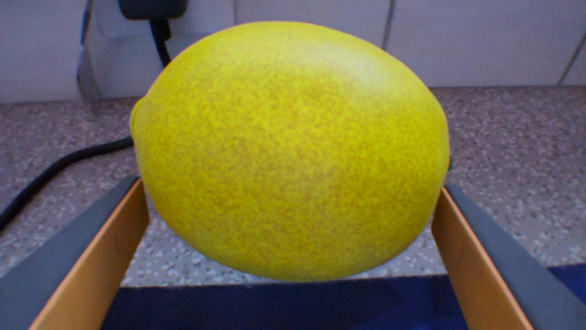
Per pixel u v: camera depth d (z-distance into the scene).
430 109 0.101
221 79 0.093
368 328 0.176
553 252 0.202
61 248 0.088
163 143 0.096
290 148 0.087
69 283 0.081
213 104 0.091
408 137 0.094
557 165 0.244
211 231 0.097
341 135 0.088
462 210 0.107
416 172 0.095
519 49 0.279
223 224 0.095
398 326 0.176
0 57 0.257
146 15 0.208
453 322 0.177
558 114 0.278
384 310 0.181
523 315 0.074
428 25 0.262
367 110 0.090
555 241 0.207
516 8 0.255
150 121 0.101
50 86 0.277
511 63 0.287
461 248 0.103
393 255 0.106
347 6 0.249
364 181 0.089
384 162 0.090
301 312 0.181
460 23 0.262
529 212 0.220
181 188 0.095
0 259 0.197
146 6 0.204
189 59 0.101
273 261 0.098
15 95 0.280
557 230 0.211
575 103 0.287
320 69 0.092
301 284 0.190
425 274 0.194
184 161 0.093
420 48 0.275
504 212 0.220
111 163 0.243
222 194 0.091
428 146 0.097
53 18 0.240
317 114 0.089
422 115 0.098
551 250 0.203
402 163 0.092
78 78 0.242
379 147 0.090
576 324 0.070
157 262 0.198
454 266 0.107
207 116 0.091
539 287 0.079
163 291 0.187
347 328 0.175
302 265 0.098
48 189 0.228
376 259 0.103
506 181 0.235
